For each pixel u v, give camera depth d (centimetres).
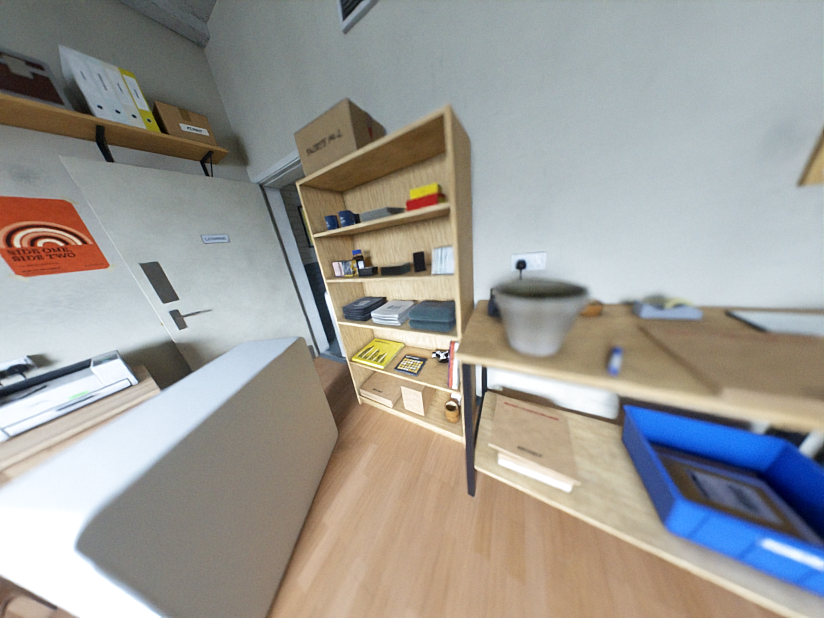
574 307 49.8
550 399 118.5
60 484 46.5
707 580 67.3
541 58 73.4
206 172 163.9
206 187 153.6
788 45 51.7
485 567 76.8
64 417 92.9
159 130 124.8
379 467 116.6
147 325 140.9
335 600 74.7
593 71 68.6
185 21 139.8
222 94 167.7
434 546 83.9
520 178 88.8
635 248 78.6
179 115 132.0
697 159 64.5
